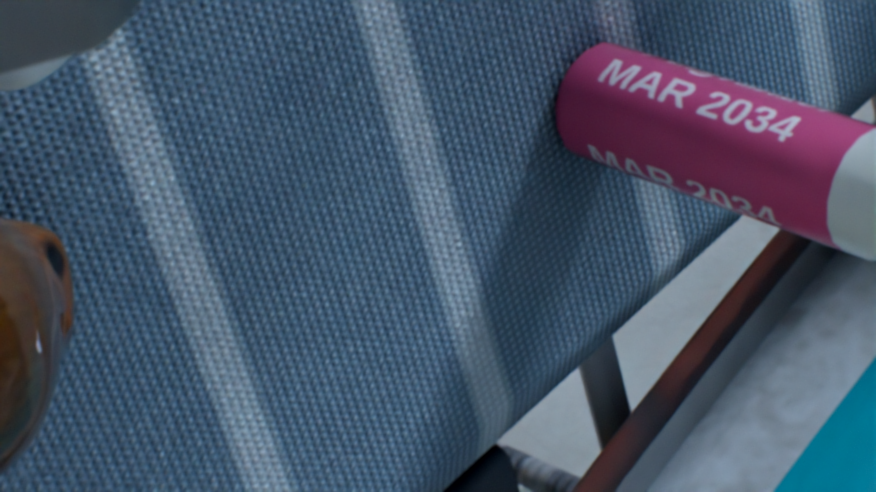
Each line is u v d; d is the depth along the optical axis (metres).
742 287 0.365
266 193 0.281
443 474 0.319
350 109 0.286
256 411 0.290
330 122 0.284
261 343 0.287
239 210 0.278
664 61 0.307
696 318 0.645
